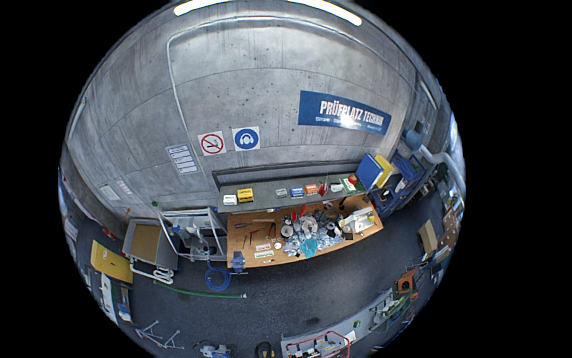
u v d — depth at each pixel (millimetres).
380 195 1709
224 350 623
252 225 1597
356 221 1375
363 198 1721
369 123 851
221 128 857
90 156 501
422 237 1258
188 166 1054
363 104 715
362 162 1142
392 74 378
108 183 951
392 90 519
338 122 868
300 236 1459
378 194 1711
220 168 1140
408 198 1881
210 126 829
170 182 1178
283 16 239
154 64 343
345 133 963
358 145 1069
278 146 1035
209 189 1335
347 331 588
